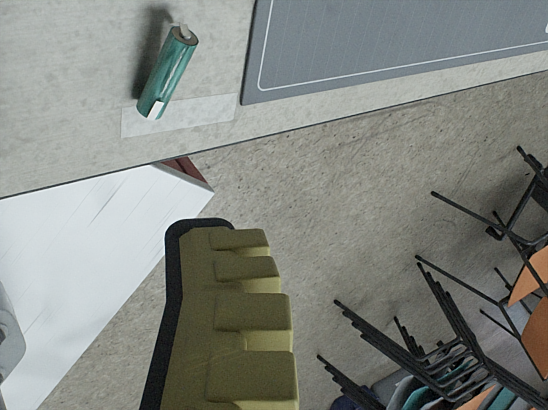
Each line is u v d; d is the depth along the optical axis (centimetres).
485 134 247.7
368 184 222.1
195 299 9.1
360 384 364.6
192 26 29.6
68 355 66.3
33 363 63.9
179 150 34.5
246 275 9.7
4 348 53.2
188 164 64.0
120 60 28.6
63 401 203.2
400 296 309.6
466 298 371.3
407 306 324.3
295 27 33.0
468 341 260.9
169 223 61.6
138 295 188.7
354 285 270.9
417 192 247.3
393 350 252.2
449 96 214.3
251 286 9.7
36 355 63.3
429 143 227.5
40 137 28.9
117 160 32.4
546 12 45.9
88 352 193.4
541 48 49.0
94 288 61.6
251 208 192.2
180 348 8.1
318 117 39.4
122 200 55.9
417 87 43.4
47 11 25.2
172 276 10.0
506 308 437.1
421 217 264.2
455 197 270.3
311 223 217.7
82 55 27.4
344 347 312.0
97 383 207.5
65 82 27.8
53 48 26.4
